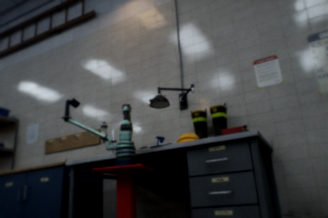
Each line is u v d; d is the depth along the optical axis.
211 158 1.841
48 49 4.124
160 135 2.894
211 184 1.798
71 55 3.852
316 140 2.229
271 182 2.238
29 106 3.994
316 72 2.353
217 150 1.836
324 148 2.190
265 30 2.654
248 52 2.678
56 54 4.008
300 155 2.254
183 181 2.655
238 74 2.669
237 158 1.764
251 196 1.671
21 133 3.927
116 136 3.151
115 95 3.309
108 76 3.437
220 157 1.815
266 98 2.492
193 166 1.884
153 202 2.743
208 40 2.914
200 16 3.034
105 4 3.794
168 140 2.837
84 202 2.766
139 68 3.245
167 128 2.877
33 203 2.672
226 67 2.744
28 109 3.988
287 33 2.550
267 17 2.678
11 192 2.853
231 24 2.837
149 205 2.754
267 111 2.459
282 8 2.631
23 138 3.880
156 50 3.195
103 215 2.970
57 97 3.769
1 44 4.756
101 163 2.255
